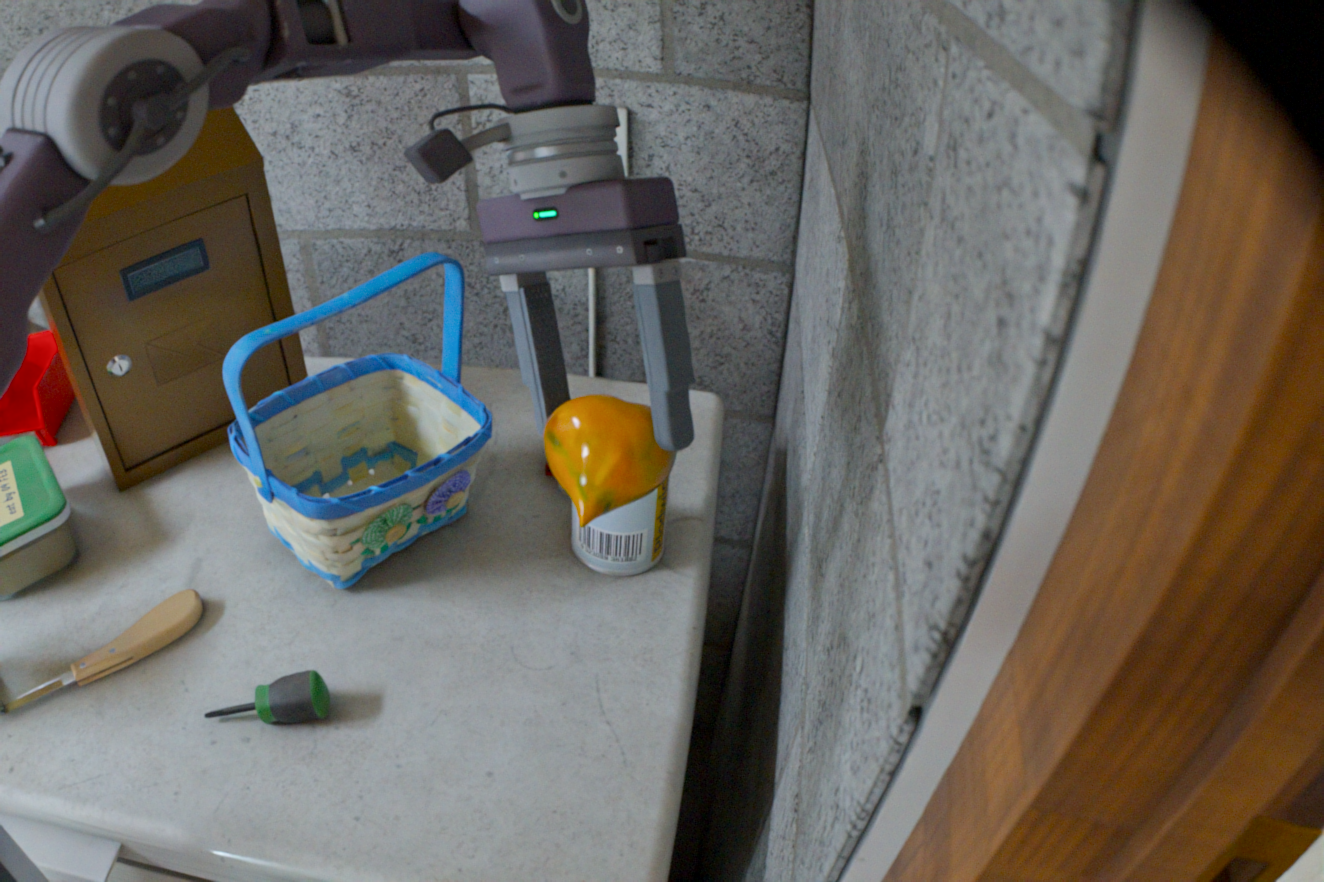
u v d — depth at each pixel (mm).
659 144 881
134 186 696
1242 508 148
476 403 740
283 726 714
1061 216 173
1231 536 155
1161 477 175
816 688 566
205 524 859
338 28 366
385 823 657
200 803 683
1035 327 201
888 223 408
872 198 451
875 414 451
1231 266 128
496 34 414
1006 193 214
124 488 904
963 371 275
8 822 720
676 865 1546
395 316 1180
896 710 349
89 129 306
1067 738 229
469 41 428
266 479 693
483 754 680
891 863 415
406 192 1022
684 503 807
